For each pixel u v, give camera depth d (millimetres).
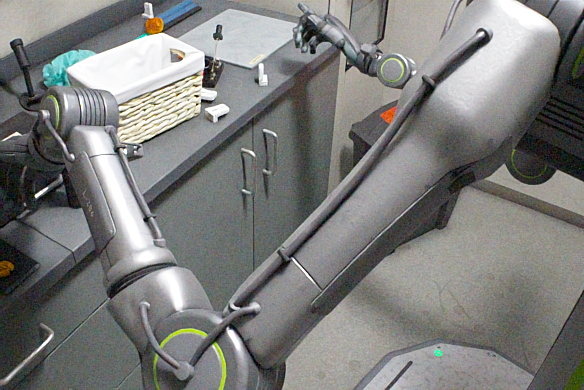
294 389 1648
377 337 1799
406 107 435
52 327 934
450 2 2013
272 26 1553
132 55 1152
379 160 454
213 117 1171
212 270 1396
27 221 935
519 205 2320
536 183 1022
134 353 1205
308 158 1684
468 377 1389
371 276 2001
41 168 690
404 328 1828
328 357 1737
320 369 1703
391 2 2012
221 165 1254
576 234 2189
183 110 1151
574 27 412
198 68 1116
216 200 1290
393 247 485
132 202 569
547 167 996
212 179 1241
